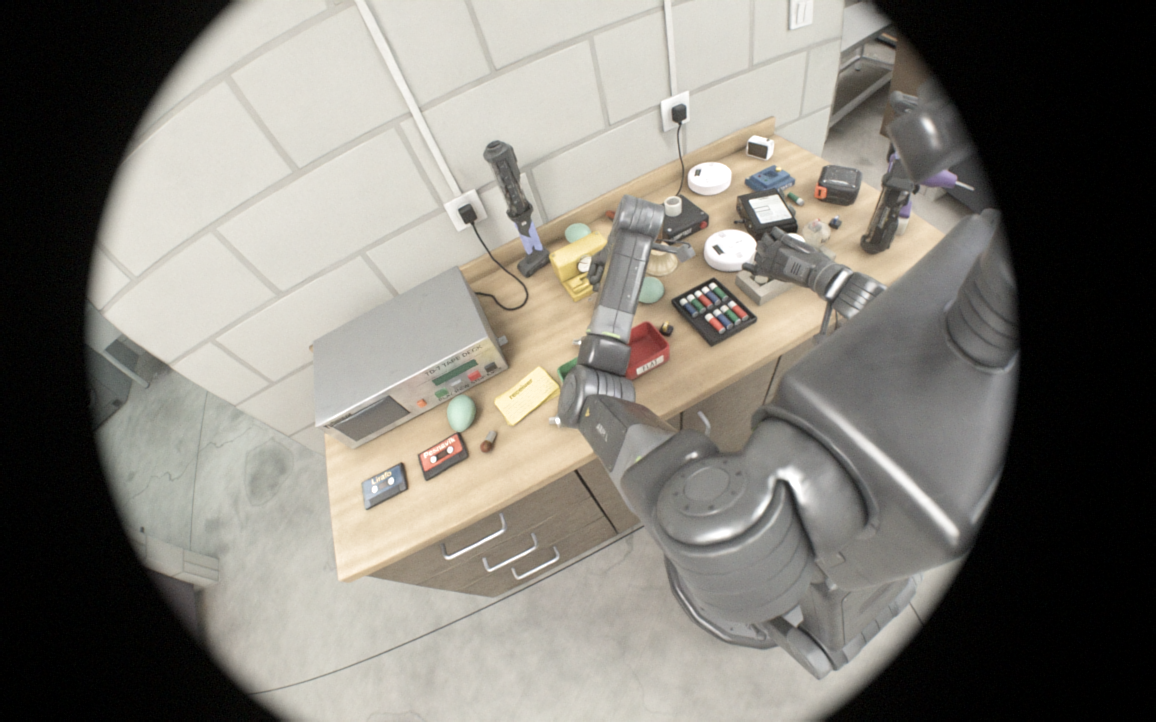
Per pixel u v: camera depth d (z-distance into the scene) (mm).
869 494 241
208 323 900
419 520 764
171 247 749
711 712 1084
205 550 1873
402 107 771
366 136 782
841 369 264
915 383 243
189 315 865
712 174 1071
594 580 1407
